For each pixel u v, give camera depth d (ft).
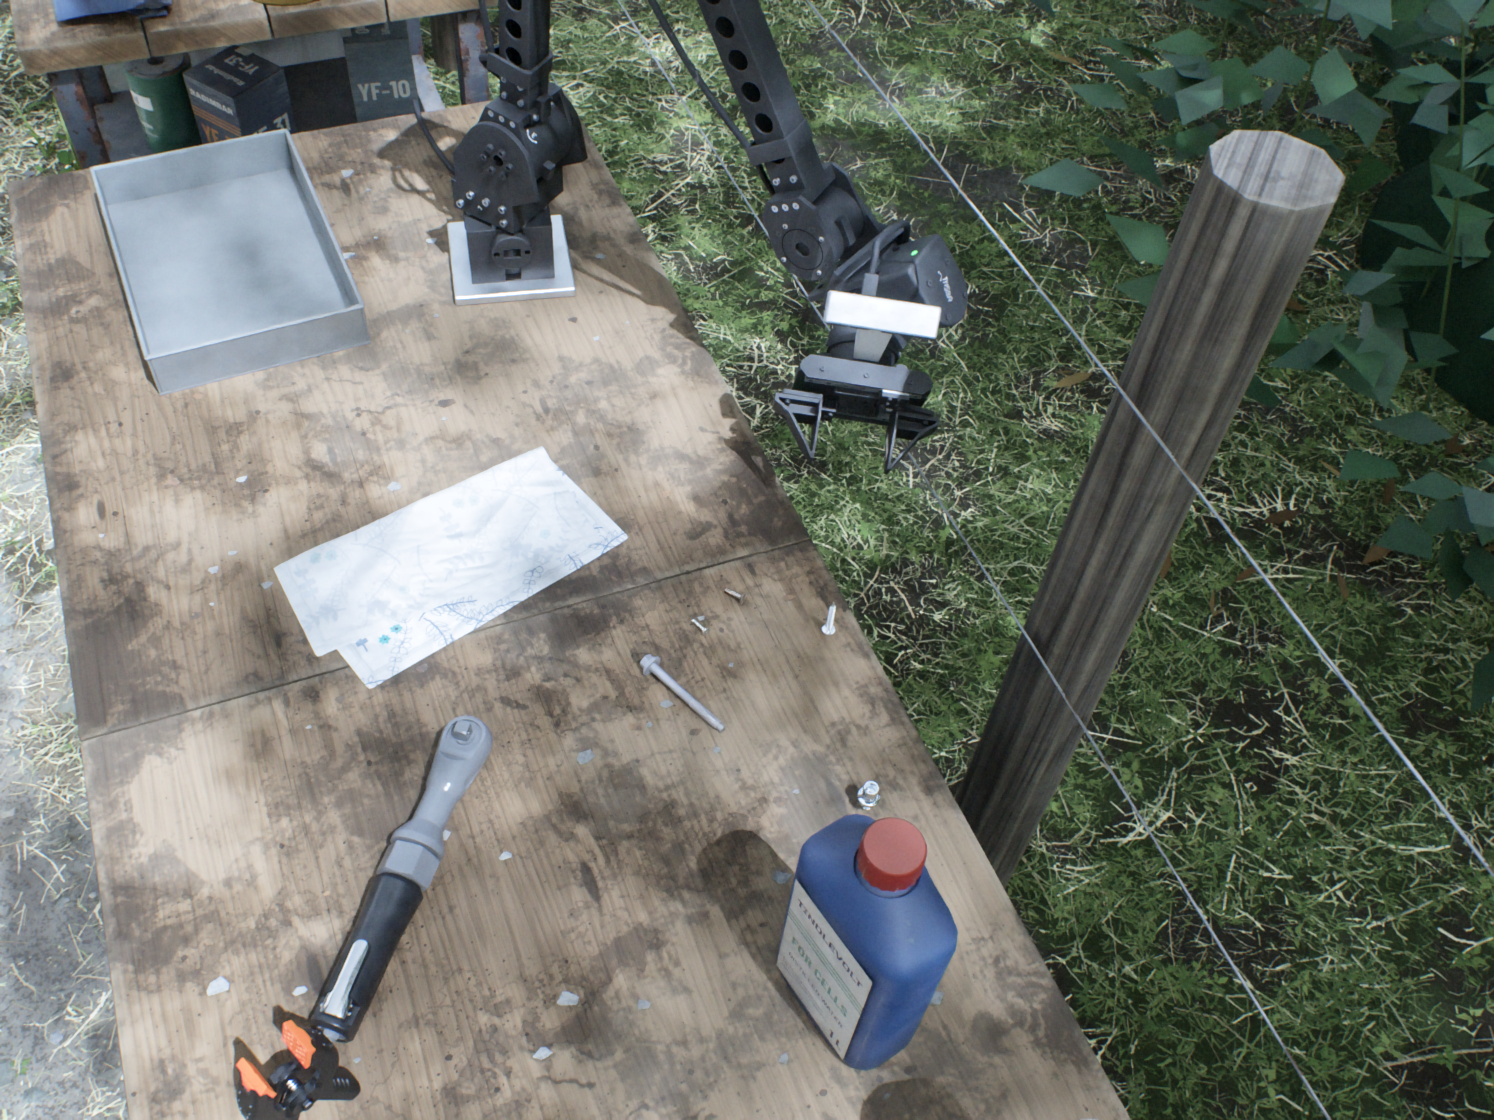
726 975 3.169
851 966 2.709
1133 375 2.982
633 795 3.442
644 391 4.326
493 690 3.607
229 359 4.192
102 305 4.414
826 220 3.738
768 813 3.434
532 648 3.697
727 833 3.393
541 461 4.079
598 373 4.363
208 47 5.521
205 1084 2.948
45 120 9.507
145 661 3.596
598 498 4.040
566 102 4.198
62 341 4.303
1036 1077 3.068
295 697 3.557
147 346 4.196
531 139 4.101
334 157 4.964
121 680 3.556
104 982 5.845
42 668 6.785
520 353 4.397
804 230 3.736
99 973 5.868
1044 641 3.684
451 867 3.292
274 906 3.204
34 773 6.429
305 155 4.961
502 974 3.138
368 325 4.433
